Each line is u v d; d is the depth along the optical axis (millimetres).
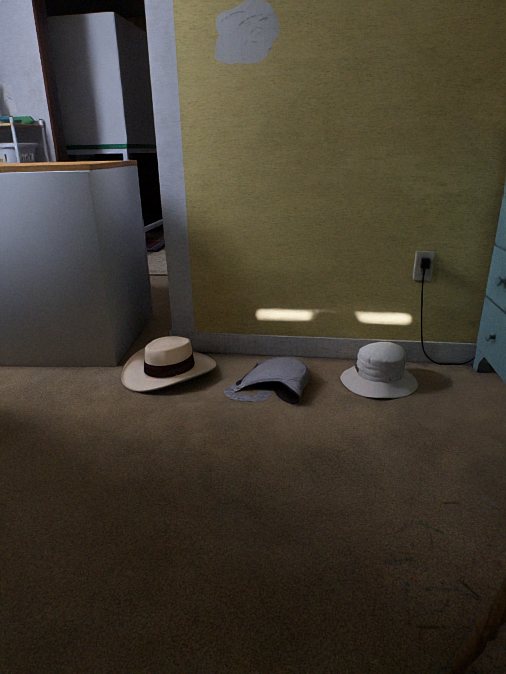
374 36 1465
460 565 945
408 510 1095
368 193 1653
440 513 1084
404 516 1078
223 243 1798
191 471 1243
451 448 1320
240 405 1564
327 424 1448
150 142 3858
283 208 1715
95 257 1686
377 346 1665
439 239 1679
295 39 1499
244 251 1799
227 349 1958
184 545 1007
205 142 1663
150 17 1532
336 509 1103
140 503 1131
